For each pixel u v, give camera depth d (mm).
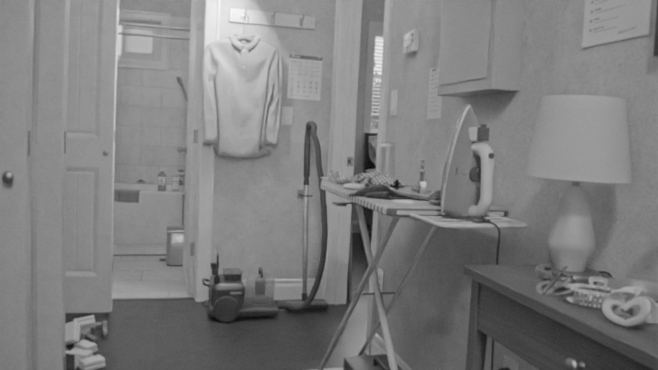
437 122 2199
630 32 1245
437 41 2216
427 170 2276
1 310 1537
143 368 2550
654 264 1168
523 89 1648
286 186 3713
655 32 1151
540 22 1574
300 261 3783
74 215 3149
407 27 2515
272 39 3602
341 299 3733
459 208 1437
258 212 3681
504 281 1170
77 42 3071
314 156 3742
